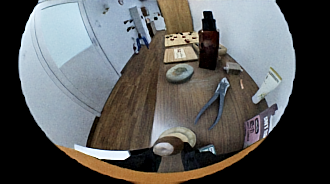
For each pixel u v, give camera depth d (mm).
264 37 95
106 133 645
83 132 471
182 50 439
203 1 393
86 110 734
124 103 1103
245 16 144
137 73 1718
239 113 111
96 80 1100
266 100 80
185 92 231
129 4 2553
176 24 844
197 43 448
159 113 190
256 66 159
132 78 1606
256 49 148
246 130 52
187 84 256
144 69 1789
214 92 199
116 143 520
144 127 734
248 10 112
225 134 83
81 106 688
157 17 4859
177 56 395
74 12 644
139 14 2604
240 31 210
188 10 721
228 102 154
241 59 249
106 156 102
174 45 539
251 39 162
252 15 107
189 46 497
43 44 282
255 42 145
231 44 305
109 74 1429
